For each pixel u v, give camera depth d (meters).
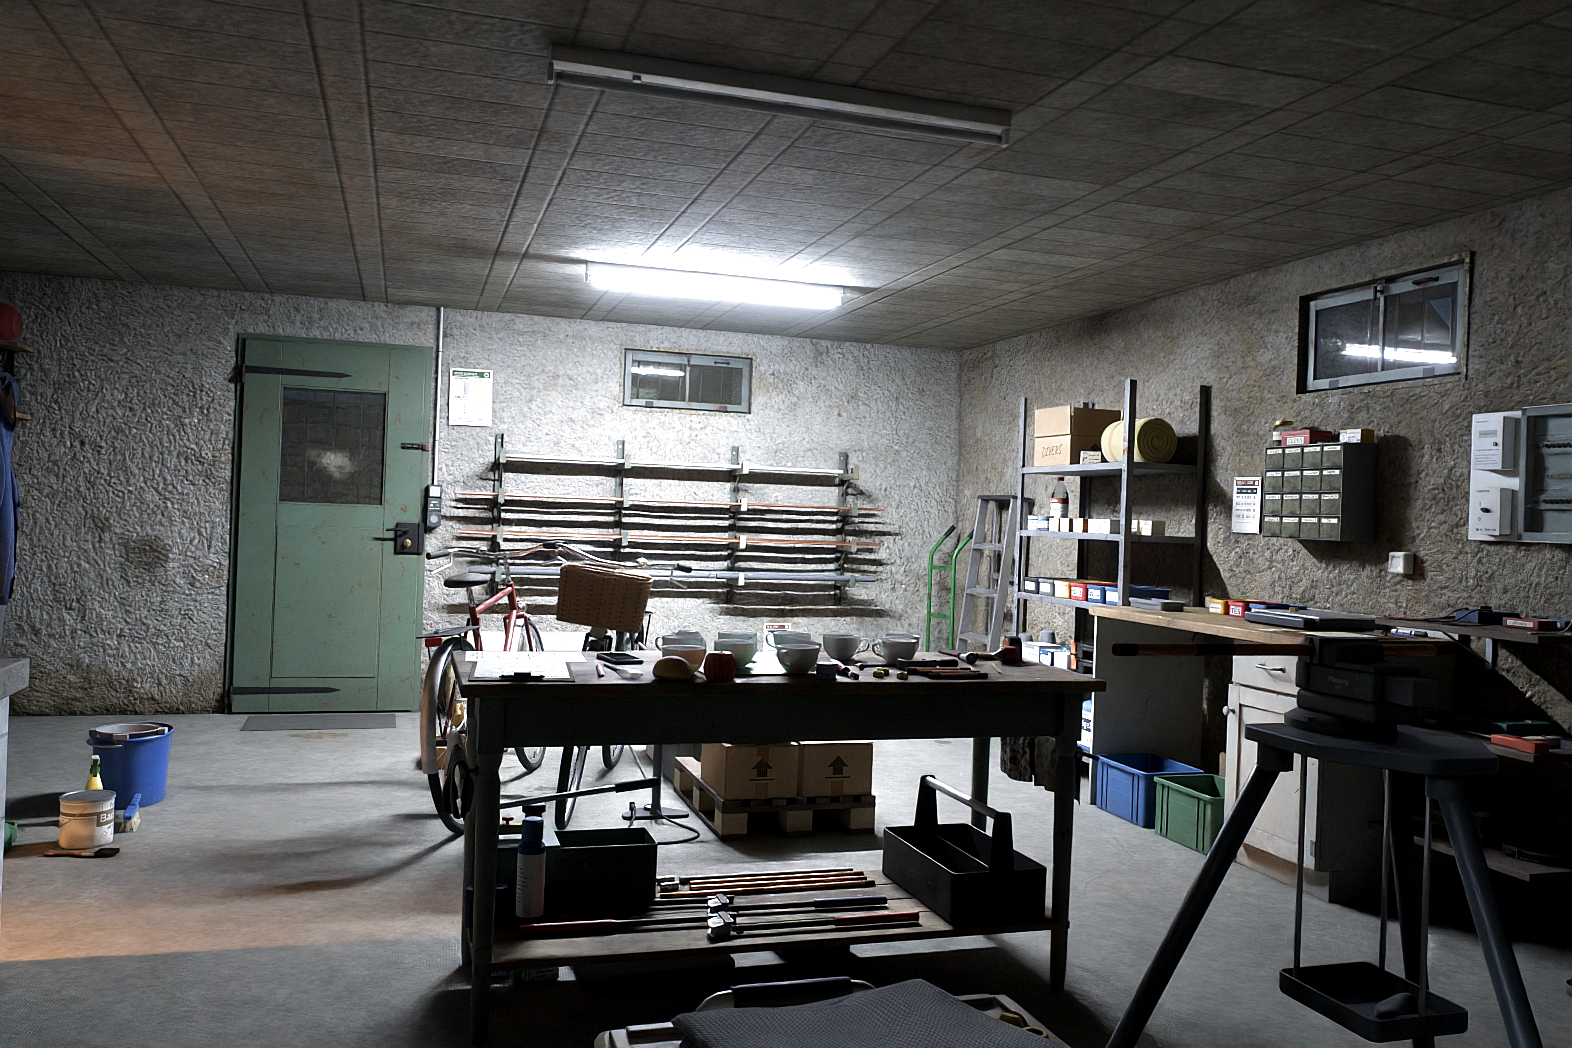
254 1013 2.772
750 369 7.475
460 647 4.443
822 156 3.729
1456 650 4.058
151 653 6.450
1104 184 3.919
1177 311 5.666
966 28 2.723
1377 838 3.968
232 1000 2.839
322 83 3.241
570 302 6.545
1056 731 3.080
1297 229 4.405
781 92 3.064
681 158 3.805
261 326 6.598
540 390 7.042
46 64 3.174
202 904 3.496
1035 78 3.012
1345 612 4.562
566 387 7.082
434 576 6.884
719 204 4.354
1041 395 6.836
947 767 5.843
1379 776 3.968
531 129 3.569
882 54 2.894
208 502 6.525
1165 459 5.433
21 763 5.199
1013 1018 1.147
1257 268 5.077
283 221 4.877
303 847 4.104
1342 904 3.898
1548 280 3.817
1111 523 5.463
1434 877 4.040
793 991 1.266
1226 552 5.259
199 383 6.499
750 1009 1.125
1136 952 3.386
